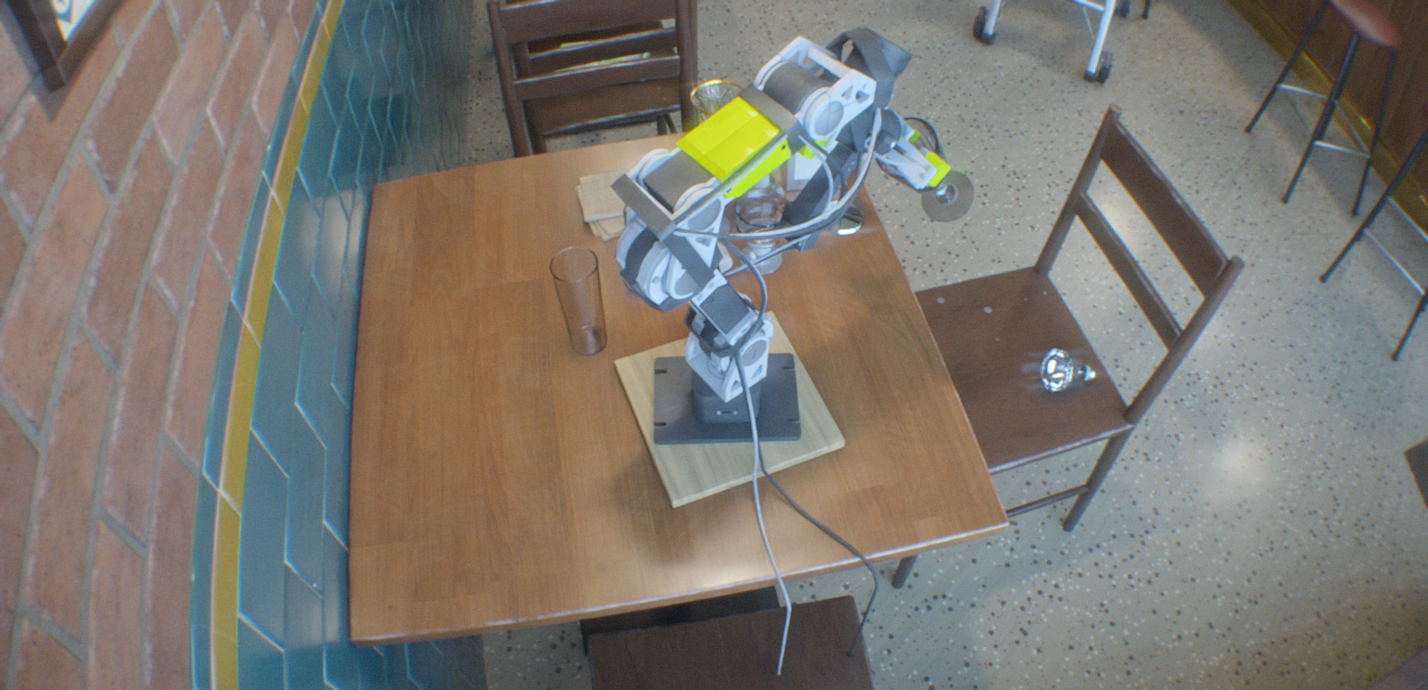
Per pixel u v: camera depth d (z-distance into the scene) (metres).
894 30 2.994
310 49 1.098
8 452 0.360
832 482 1.051
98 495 0.473
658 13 1.646
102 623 0.430
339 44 1.251
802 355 1.168
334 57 1.220
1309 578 1.683
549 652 1.657
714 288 0.874
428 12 2.122
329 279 1.109
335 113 1.211
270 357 0.860
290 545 0.820
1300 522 1.778
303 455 0.914
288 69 0.997
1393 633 1.550
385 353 1.174
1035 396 1.473
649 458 1.073
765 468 1.047
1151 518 1.815
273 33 0.949
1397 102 2.390
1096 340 2.129
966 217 2.397
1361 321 2.171
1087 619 1.677
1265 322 2.166
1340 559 1.702
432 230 1.321
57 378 0.439
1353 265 2.319
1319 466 1.871
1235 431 1.949
